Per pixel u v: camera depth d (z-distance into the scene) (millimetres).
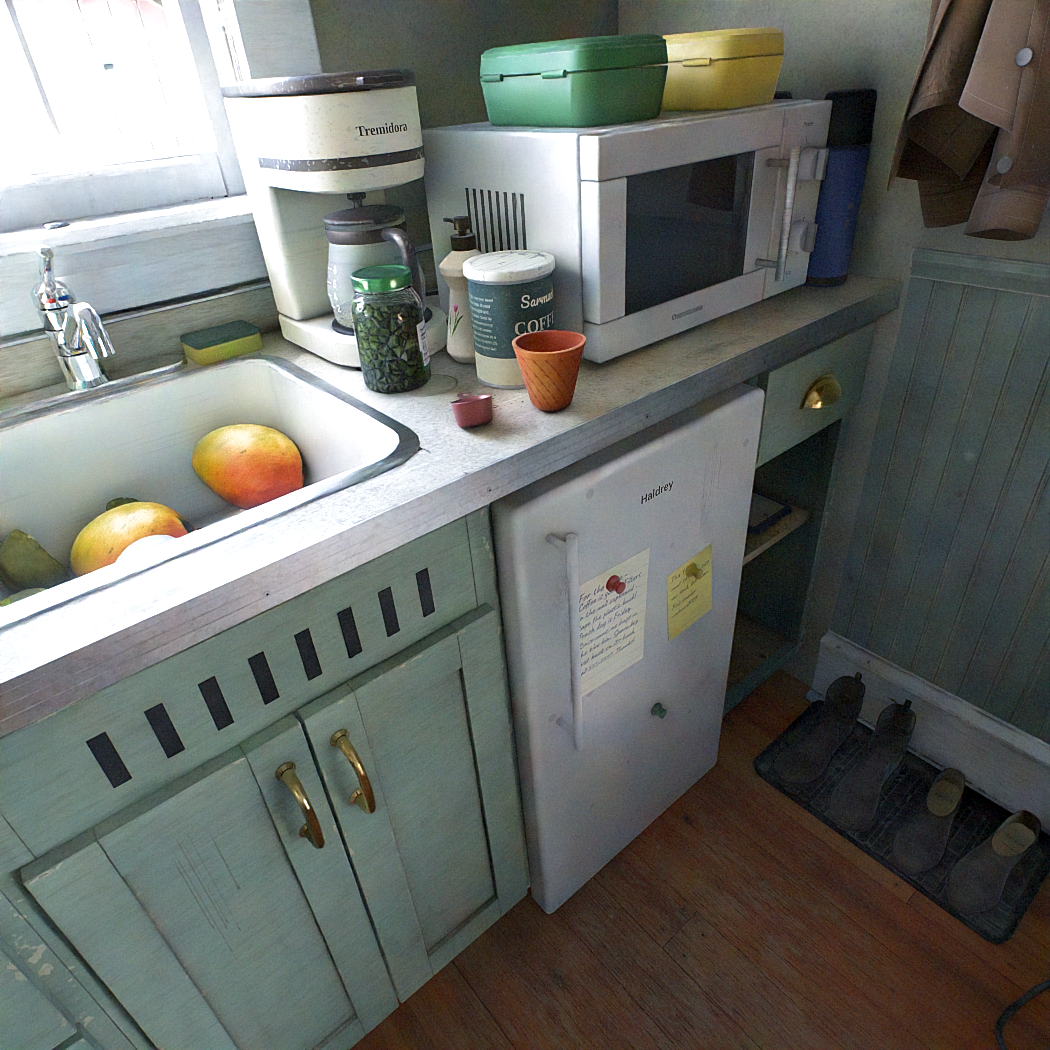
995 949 1122
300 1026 881
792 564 1474
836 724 1384
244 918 743
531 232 850
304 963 837
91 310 710
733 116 834
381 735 770
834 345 1080
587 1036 1058
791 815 1340
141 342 983
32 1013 608
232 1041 796
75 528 911
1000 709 1265
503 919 1211
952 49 802
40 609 529
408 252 839
